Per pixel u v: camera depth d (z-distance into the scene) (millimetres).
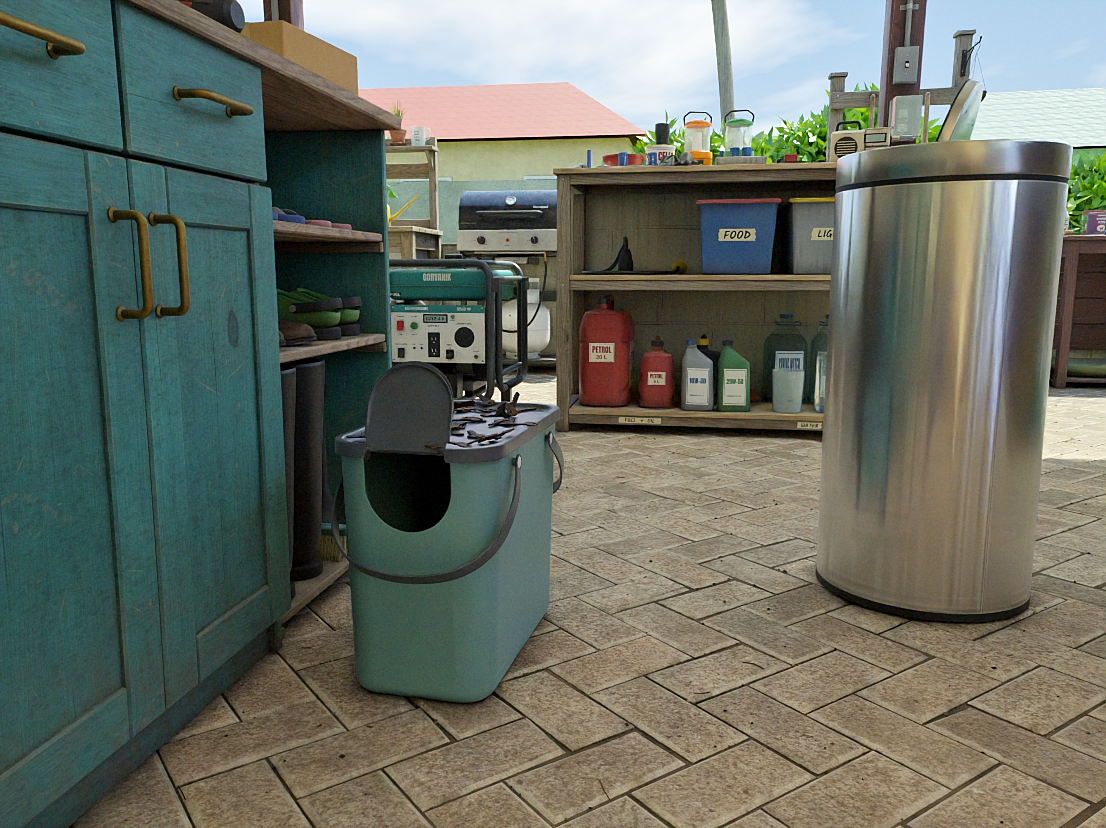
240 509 1159
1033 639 1361
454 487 1079
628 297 3439
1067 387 4349
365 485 1218
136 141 921
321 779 980
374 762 1014
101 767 943
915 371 1377
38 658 815
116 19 892
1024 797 954
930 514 1397
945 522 1393
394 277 3058
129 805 936
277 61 1188
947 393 1363
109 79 879
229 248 1116
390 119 1614
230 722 1110
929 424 1378
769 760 1020
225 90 1086
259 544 1213
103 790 948
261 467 1207
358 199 1688
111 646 914
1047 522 1997
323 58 1504
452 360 3017
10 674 783
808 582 1614
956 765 1012
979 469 1375
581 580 1608
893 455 1413
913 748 1047
